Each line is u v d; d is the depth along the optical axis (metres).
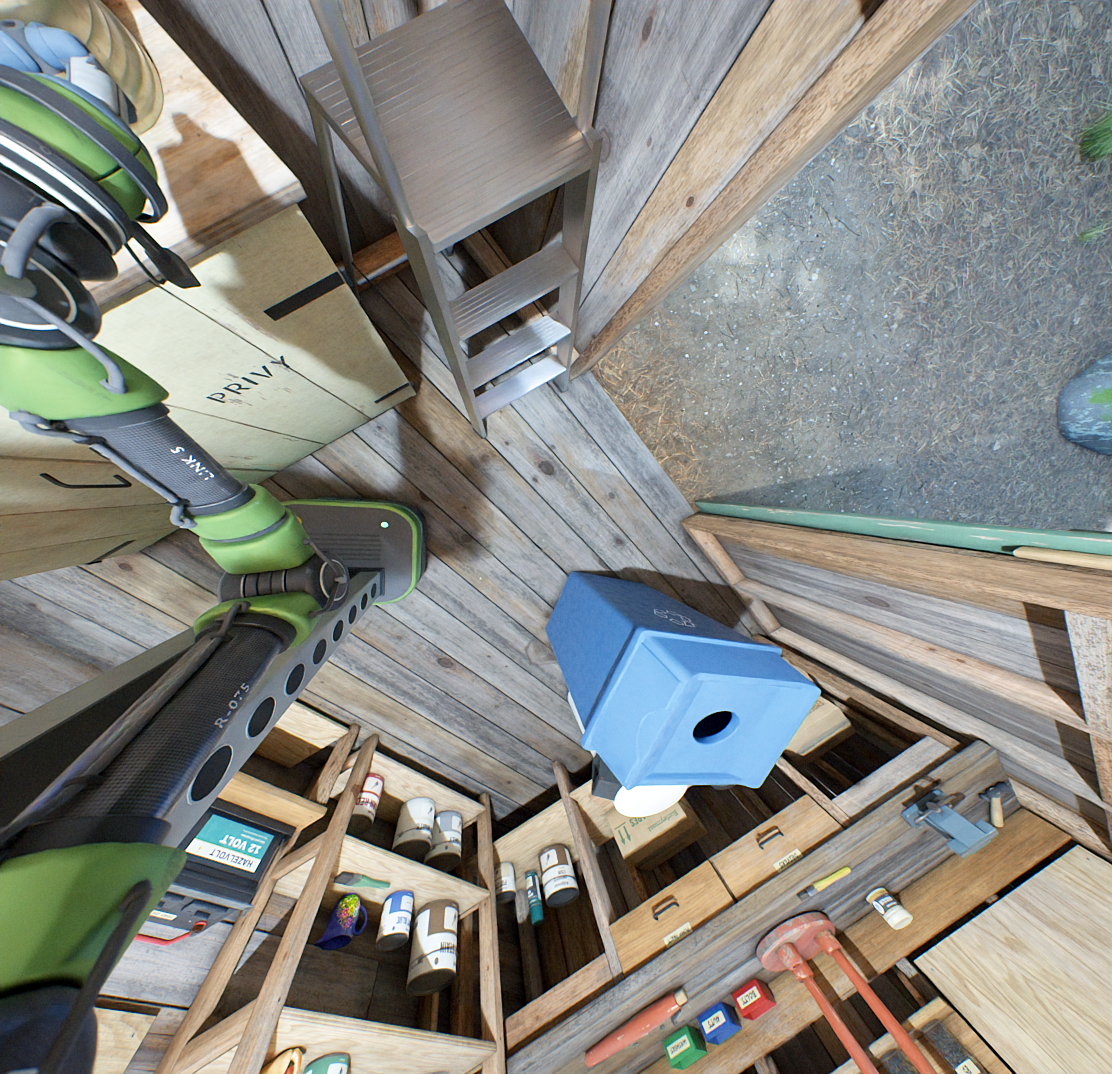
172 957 0.862
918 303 1.508
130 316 0.365
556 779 1.715
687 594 1.690
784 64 0.391
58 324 0.167
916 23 0.279
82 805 0.159
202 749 0.205
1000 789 1.070
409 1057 0.876
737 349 1.385
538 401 1.273
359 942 1.159
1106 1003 0.864
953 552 0.719
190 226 0.316
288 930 0.869
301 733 1.386
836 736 1.507
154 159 0.300
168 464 0.241
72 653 1.172
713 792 1.775
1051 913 1.001
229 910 0.879
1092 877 1.017
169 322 0.396
